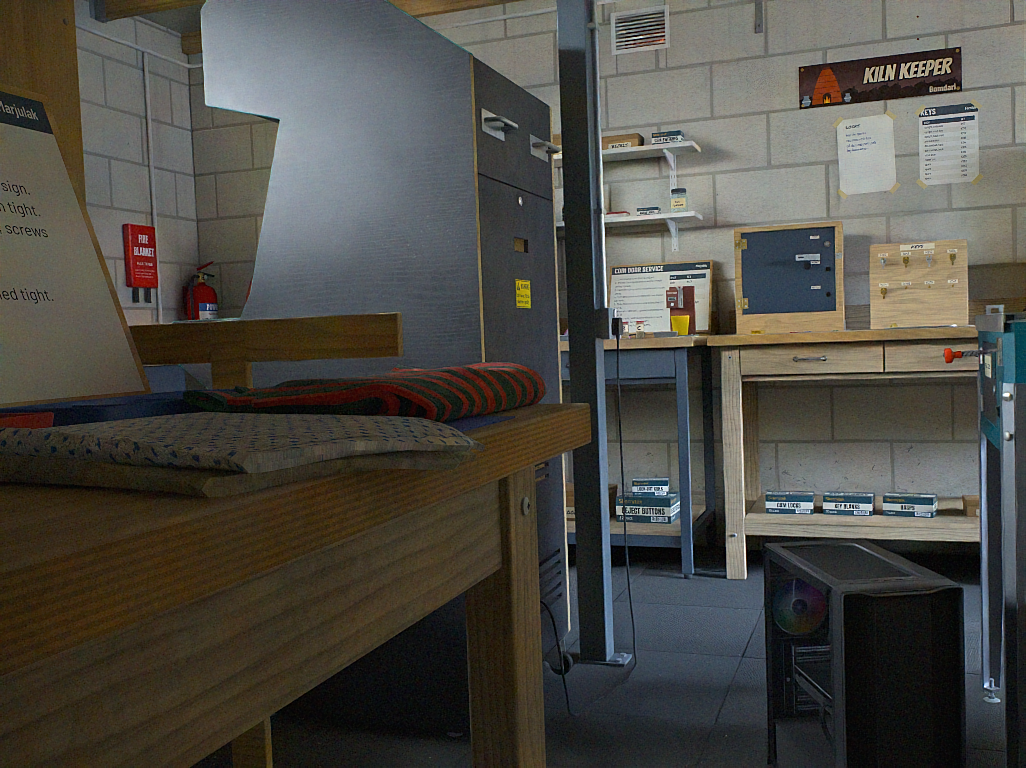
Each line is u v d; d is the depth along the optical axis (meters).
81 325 0.908
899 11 3.900
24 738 0.362
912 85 3.897
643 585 3.663
